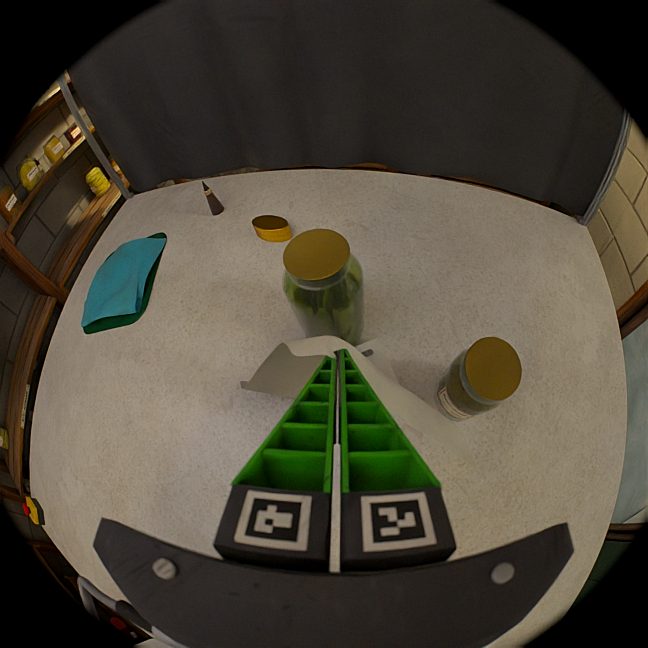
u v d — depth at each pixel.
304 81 0.406
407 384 0.387
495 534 0.269
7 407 0.475
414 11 0.195
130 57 0.255
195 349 0.454
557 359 0.361
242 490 0.069
